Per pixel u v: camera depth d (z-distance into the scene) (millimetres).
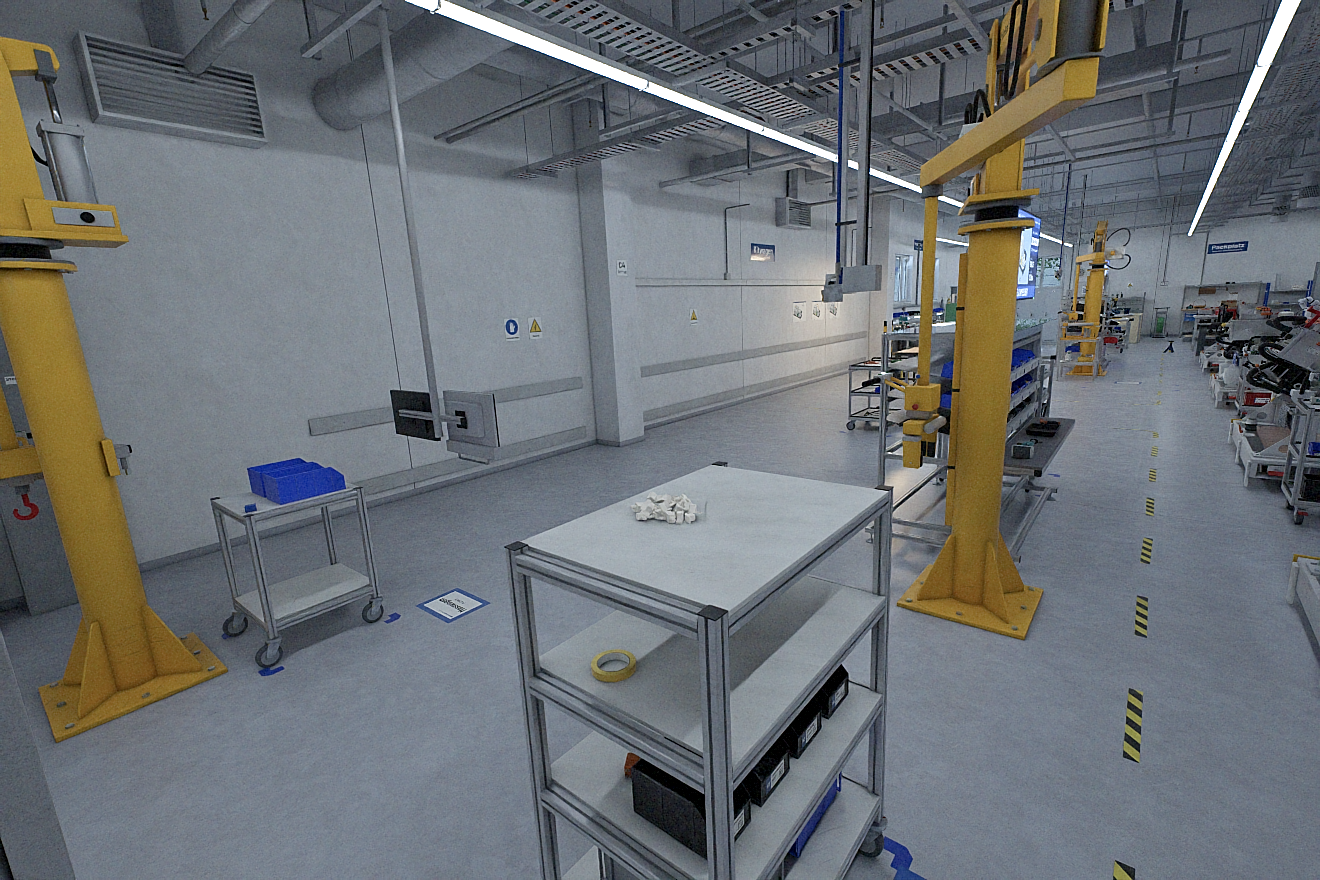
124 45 4126
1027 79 2822
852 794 1887
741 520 1495
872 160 11358
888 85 7826
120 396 4455
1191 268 19730
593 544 1389
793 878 1624
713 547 1336
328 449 5604
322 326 5462
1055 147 11806
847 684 1800
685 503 1542
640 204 8547
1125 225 20553
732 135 7049
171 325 4640
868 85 3112
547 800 1498
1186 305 19977
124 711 2907
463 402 3680
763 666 1426
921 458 3190
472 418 3599
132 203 4406
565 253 7570
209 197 4745
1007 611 3242
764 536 1384
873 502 1578
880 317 15488
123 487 4518
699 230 9675
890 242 15083
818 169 8952
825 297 3466
